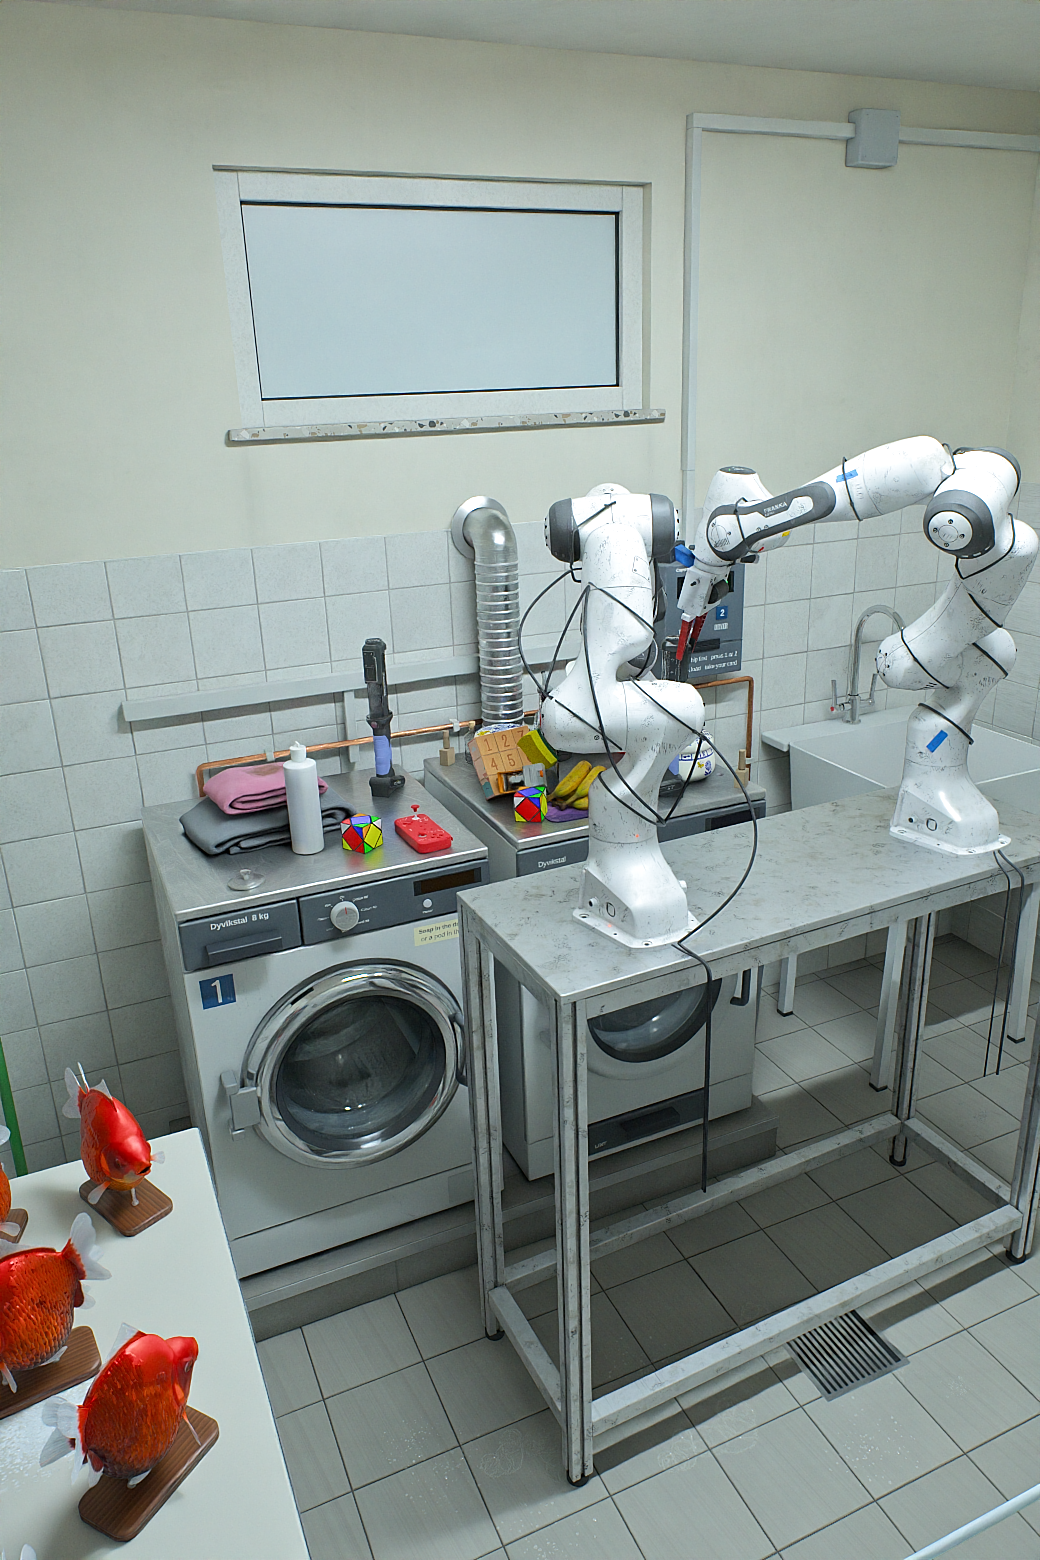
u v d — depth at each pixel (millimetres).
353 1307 2302
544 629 2754
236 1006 2026
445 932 2163
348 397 2453
